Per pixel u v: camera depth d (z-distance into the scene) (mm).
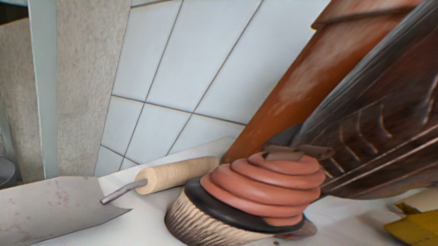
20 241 89
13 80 321
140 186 130
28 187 117
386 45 65
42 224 109
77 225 100
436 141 60
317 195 65
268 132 153
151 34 324
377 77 66
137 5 322
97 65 383
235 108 273
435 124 59
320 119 83
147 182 131
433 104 57
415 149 64
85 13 304
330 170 84
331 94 81
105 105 475
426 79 57
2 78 310
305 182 63
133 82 393
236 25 237
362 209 146
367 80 68
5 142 377
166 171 124
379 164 72
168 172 125
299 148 70
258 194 69
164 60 324
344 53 108
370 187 78
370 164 73
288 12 201
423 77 57
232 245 91
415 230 109
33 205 118
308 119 90
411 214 115
